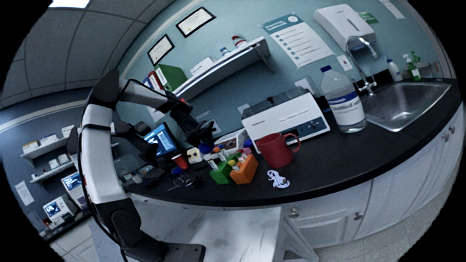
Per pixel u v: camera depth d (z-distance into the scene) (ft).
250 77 2.507
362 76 1.315
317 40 1.703
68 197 1.315
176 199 1.243
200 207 1.279
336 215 0.686
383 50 1.048
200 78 2.005
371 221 0.523
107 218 0.247
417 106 0.564
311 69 2.015
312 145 1.160
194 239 0.448
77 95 3.169
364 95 1.499
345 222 0.685
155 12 2.334
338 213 0.673
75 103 3.050
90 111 0.448
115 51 3.142
